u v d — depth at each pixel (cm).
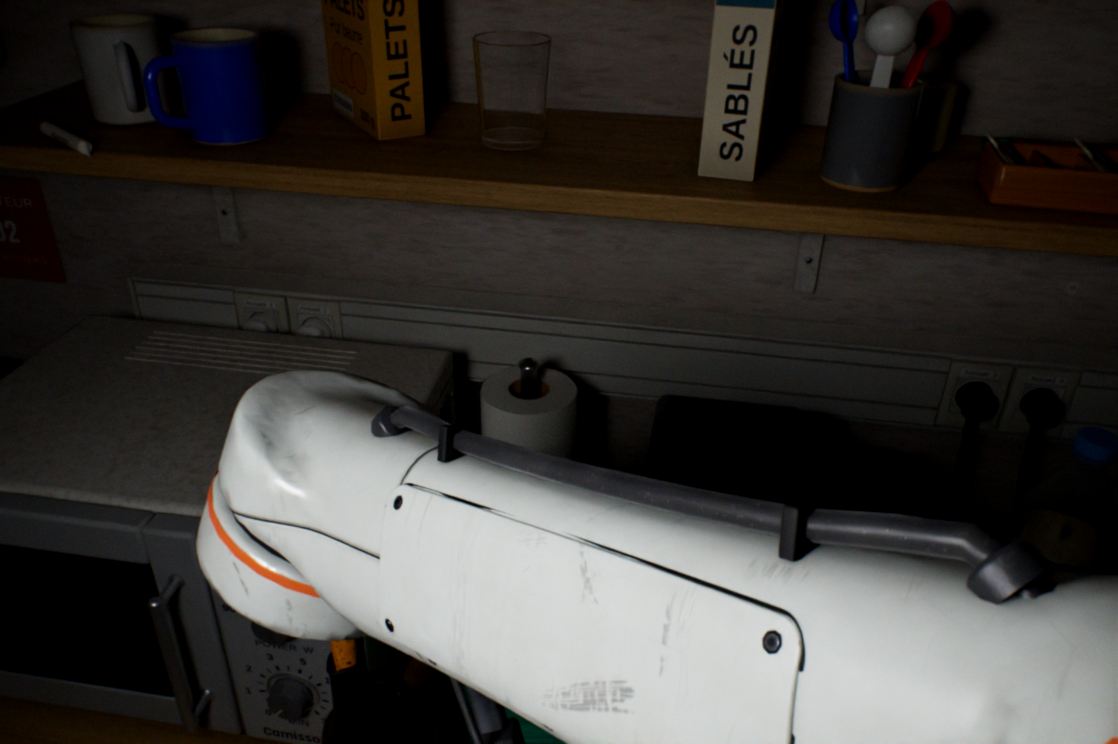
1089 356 101.1
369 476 27.6
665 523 20.1
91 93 87.9
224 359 97.9
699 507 19.3
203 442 84.5
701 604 17.8
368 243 111.2
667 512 20.7
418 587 25.0
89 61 85.9
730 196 75.3
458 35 97.0
